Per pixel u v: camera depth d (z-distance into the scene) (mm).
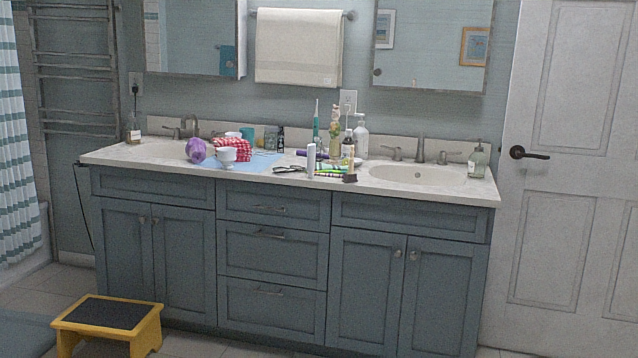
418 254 1976
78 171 2909
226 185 2103
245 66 2492
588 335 2274
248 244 2156
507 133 2151
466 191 1918
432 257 1974
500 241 2272
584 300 2241
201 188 2144
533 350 2357
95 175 2246
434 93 2330
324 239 2057
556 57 2036
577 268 2223
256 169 2104
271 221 2094
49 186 2976
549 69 2056
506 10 2174
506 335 2373
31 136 2917
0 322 2459
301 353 2319
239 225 2135
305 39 2325
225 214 2138
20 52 2796
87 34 2680
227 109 2595
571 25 1994
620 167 2072
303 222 2060
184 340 2381
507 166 2184
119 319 2134
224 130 2605
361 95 2413
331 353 2285
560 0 1988
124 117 2750
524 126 2127
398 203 1945
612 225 2134
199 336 2416
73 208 2982
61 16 2585
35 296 2713
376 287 2063
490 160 2344
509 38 2198
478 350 2395
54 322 2098
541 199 2185
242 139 2263
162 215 2214
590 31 1983
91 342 2339
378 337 2117
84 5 2537
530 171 2165
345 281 2089
